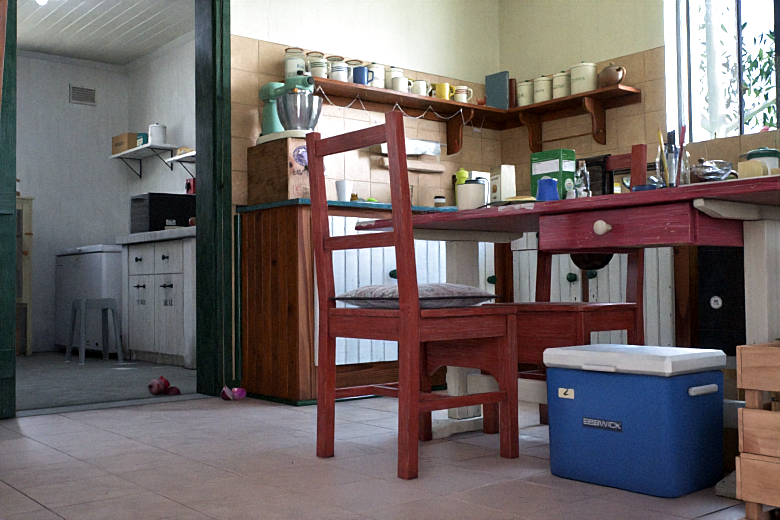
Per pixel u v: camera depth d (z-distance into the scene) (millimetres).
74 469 2440
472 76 5174
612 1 4676
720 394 2166
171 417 3398
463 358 2685
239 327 4079
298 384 3699
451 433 2890
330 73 4374
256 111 4205
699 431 2099
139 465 2485
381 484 2212
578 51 4852
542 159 2810
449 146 4991
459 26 5118
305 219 3742
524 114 4952
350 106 4551
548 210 2289
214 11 4091
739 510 1920
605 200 2146
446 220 2600
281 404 3738
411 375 2275
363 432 3001
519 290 4407
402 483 2221
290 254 3763
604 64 4708
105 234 7472
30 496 2127
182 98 6781
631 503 1992
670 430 2028
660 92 4432
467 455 2575
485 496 2074
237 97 4140
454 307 2496
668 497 2030
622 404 2113
